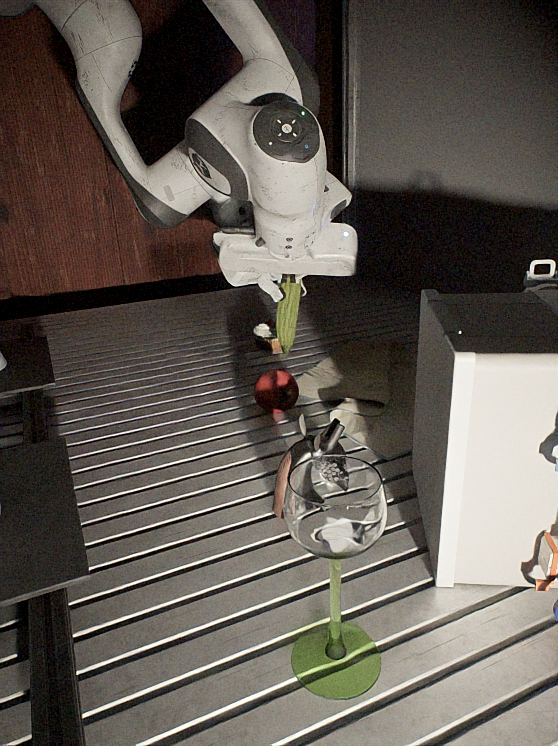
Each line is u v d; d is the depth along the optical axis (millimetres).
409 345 1132
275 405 831
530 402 431
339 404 843
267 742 383
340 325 1281
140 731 394
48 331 1342
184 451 766
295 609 493
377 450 743
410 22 1362
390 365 989
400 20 1394
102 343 1235
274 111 565
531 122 1102
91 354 1176
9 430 851
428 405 556
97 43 785
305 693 416
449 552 491
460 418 440
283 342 974
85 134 1829
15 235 1846
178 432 820
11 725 403
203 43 1879
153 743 390
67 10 767
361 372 996
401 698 422
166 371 1056
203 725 404
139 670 441
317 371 1018
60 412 904
